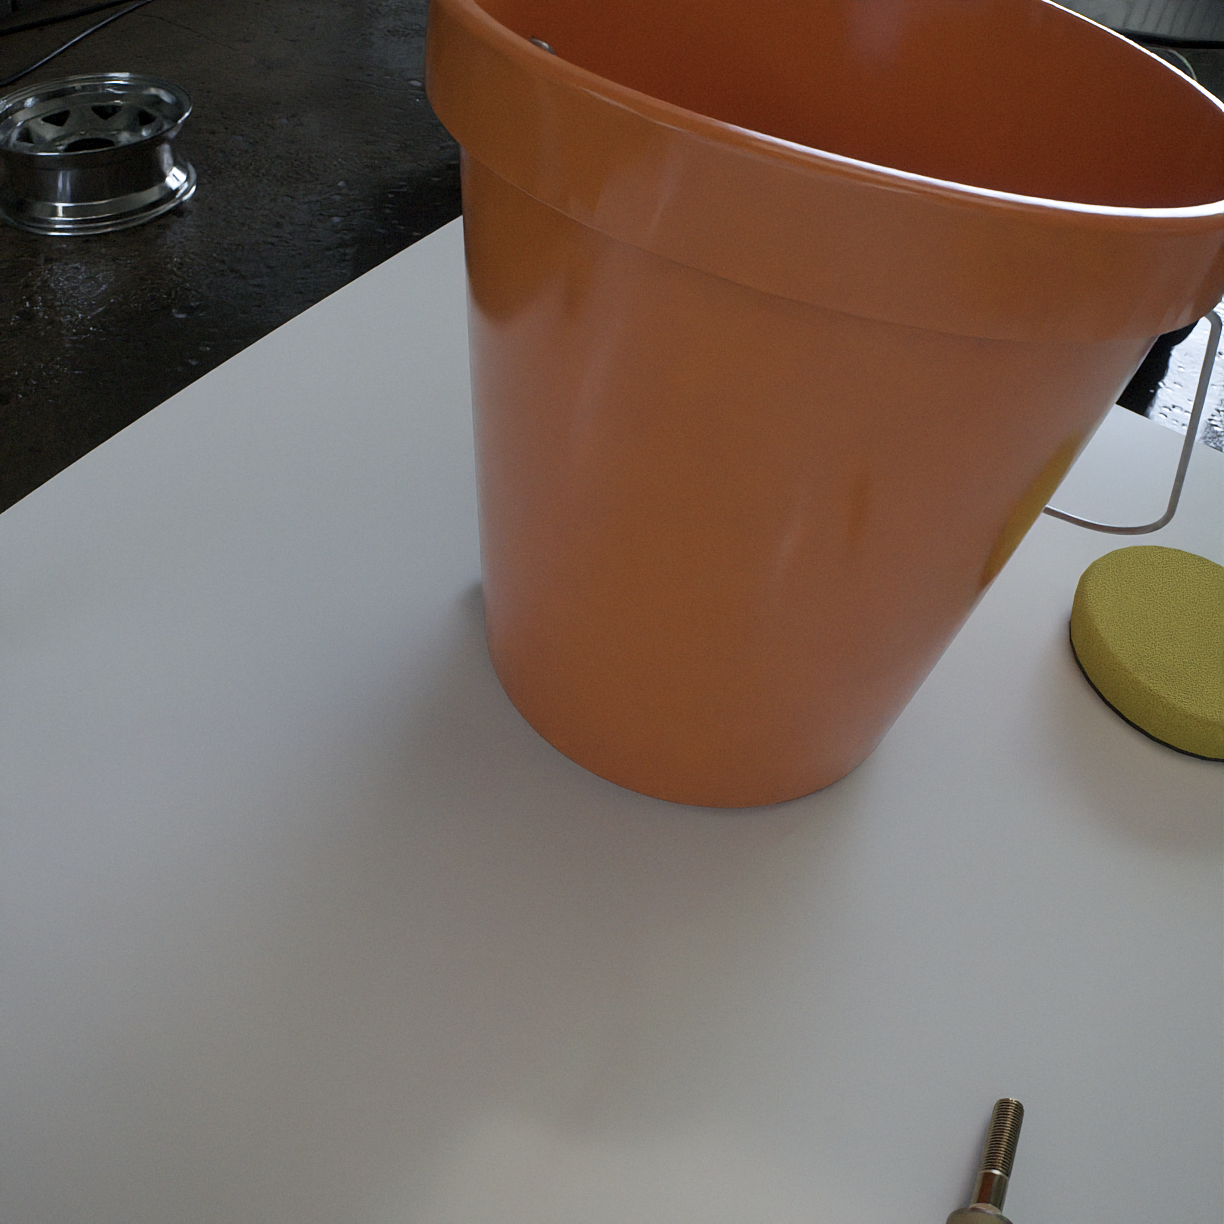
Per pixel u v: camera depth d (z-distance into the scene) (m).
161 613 0.499
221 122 2.553
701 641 0.376
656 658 0.390
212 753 0.452
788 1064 0.391
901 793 0.482
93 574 0.510
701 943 0.421
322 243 2.188
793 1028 0.401
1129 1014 0.418
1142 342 0.308
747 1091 0.382
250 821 0.432
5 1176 0.325
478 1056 0.380
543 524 0.379
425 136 2.602
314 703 0.476
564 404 0.334
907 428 0.299
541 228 0.299
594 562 0.371
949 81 0.434
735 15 0.434
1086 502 0.646
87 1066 0.356
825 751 0.436
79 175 2.064
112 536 0.529
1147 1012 0.419
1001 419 0.302
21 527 0.525
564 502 0.363
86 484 0.552
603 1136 0.366
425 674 0.495
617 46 0.425
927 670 0.431
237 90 2.697
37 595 0.497
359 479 0.578
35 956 0.380
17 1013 0.364
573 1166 0.357
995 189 0.441
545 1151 0.360
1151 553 0.580
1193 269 0.268
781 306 0.274
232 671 0.482
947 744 0.504
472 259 0.350
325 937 0.403
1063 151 0.412
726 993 0.408
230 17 3.094
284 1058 0.370
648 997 0.403
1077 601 0.552
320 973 0.393
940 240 0.245
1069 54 0.398
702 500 0.330
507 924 0.417
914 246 0.246
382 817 0.442
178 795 0.436
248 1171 0.341
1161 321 0.277
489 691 0.493
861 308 0.259
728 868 0.446
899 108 0.449
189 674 0.478
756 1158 0.366
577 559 0.376
